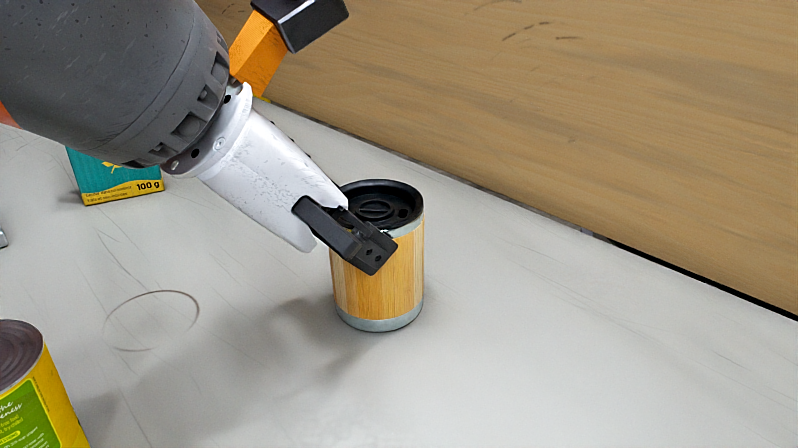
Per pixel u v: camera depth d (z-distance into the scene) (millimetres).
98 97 284
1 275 602
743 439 422
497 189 714
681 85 519
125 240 650
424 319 534
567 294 559
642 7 516
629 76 548
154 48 290
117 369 491
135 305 558
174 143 323
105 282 589
